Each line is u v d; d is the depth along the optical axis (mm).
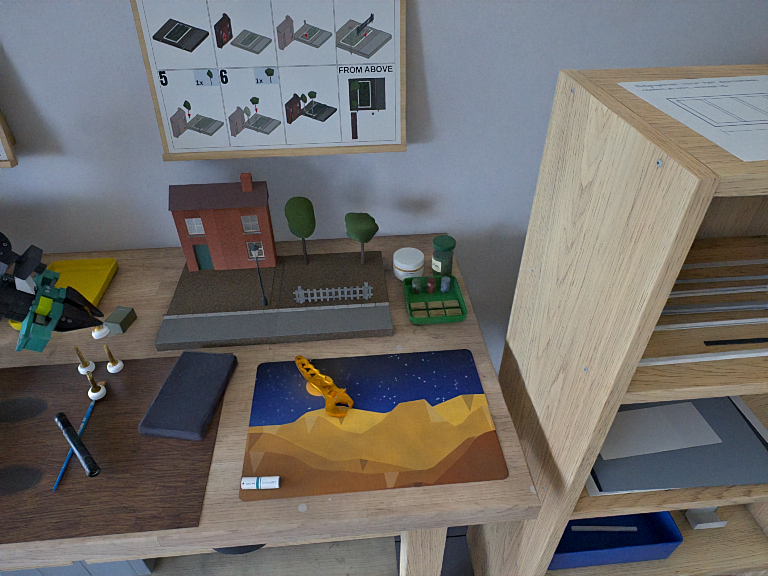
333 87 886
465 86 952
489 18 883
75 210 1038
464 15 876
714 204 757
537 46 919
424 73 931
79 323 733
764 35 942
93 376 813
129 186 1016
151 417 729
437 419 744
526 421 817
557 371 680
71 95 901
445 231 1149
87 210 1040
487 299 1288
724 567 902
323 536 644
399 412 754
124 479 671
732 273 723
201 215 930
